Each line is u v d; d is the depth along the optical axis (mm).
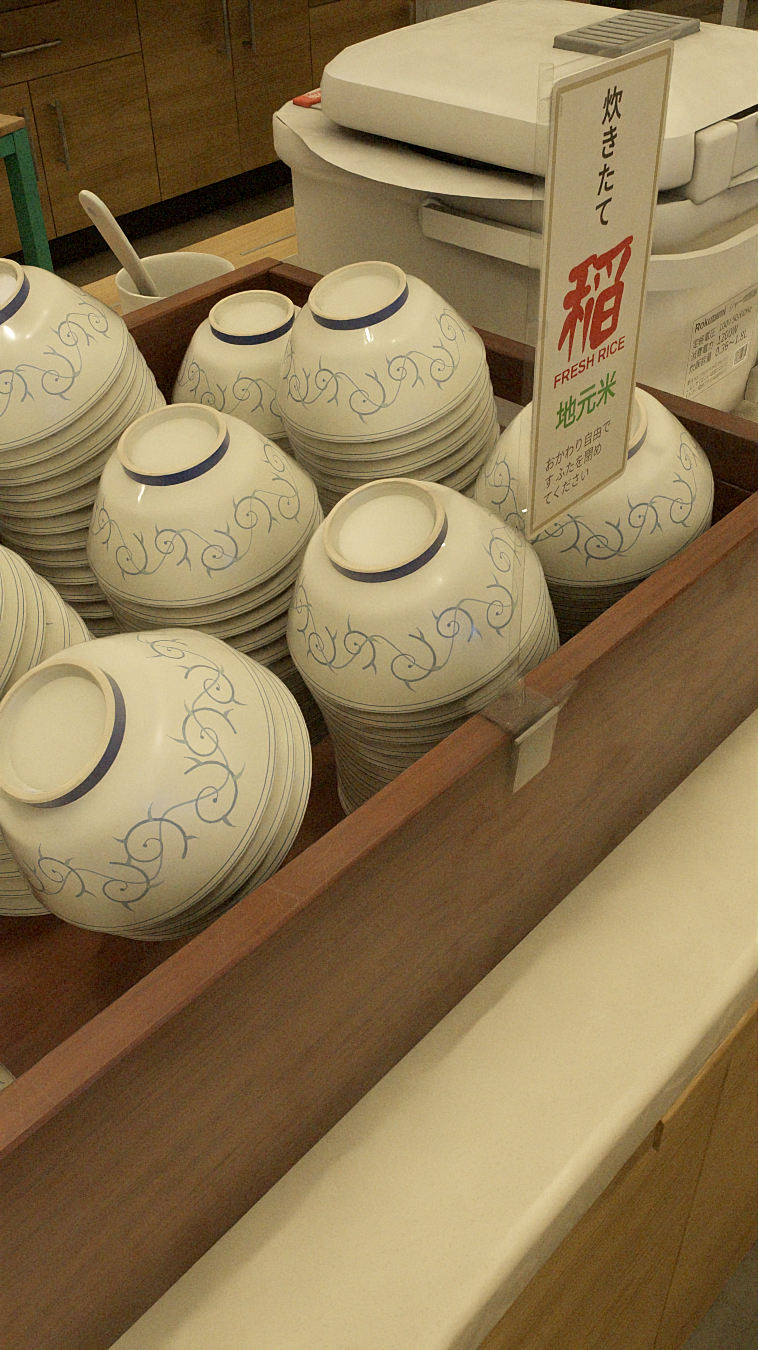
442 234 791
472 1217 471
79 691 421
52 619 521
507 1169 486
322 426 640
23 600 497
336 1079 484
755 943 567
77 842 409
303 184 889
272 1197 479
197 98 3369
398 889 456
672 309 785
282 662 616
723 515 677
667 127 701
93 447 632
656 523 570
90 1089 362
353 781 594
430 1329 440
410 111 781
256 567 569
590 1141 494
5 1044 521
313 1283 454
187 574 564
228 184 3647
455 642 498
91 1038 372
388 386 624
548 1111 505
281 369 666
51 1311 397
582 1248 645
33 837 415
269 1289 452
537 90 736
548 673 499
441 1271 456
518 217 761
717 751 665
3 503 659
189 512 555
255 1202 475
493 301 821
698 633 575
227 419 587
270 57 3494
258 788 428
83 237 3354
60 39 2960
